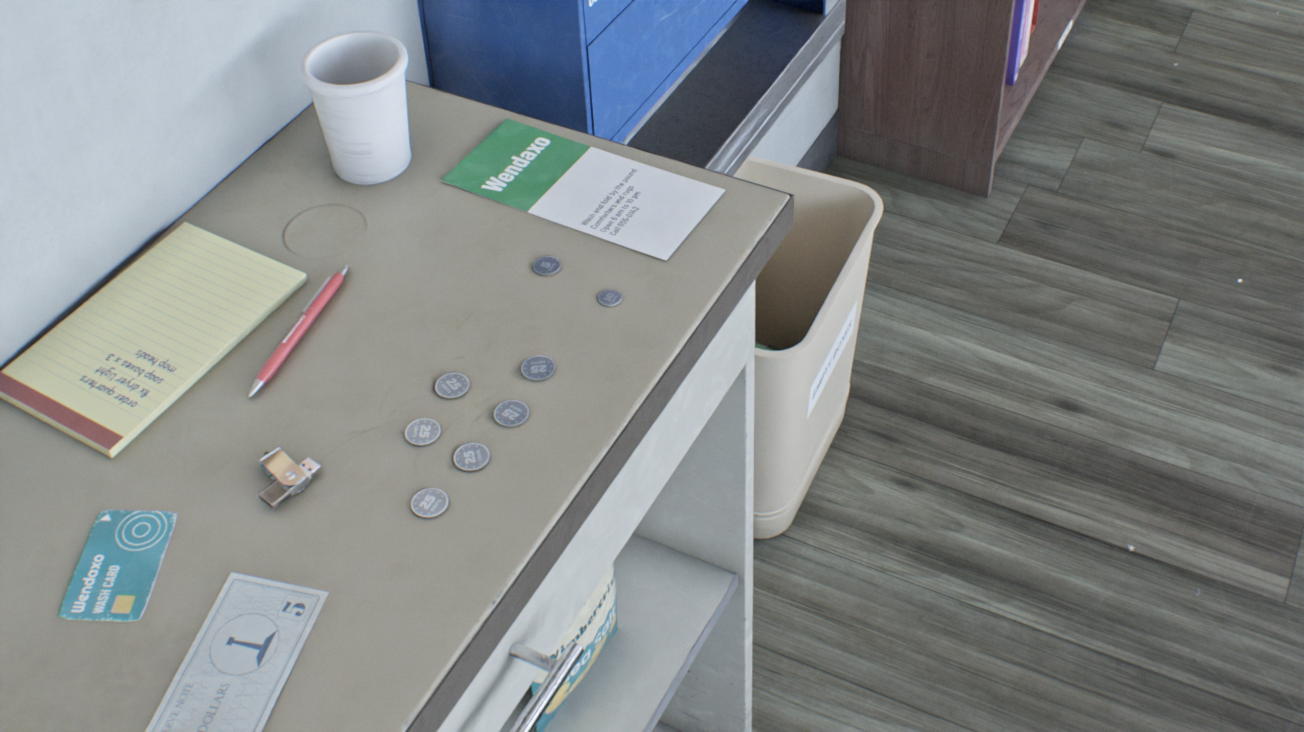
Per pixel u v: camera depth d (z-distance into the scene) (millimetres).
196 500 974
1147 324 2426
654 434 1138
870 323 2434
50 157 1052
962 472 2194
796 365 1863
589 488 994
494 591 919
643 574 1522
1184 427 2255
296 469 980
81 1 1038
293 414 1032
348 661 881
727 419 1384
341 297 1122
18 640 890
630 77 1469
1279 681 1915
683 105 1788
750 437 1399
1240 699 1897
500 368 1065
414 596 917
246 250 1153
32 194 1046
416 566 934
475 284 1132
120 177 1123
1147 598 2020
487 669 977
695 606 1492
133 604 910
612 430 1020
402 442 1012
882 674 1936
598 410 1034
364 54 1223
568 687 1365
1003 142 2664
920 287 2498
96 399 1033
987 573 2056
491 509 968
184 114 1169
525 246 1165
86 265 1115
